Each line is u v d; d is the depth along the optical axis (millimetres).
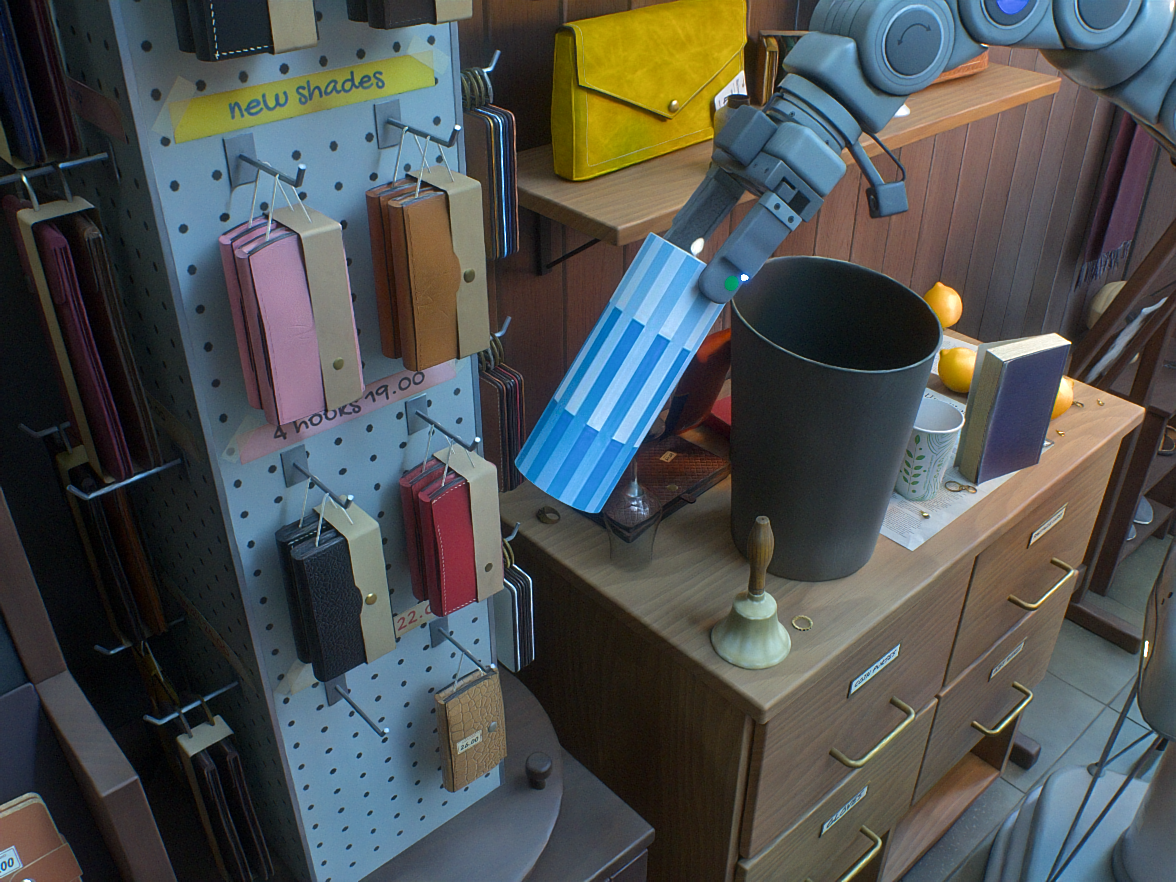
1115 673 2276
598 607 1221
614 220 969
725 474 1354
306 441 713
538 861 983
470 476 754
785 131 748
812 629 1128
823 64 734
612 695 1272
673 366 787
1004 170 1903
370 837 938
